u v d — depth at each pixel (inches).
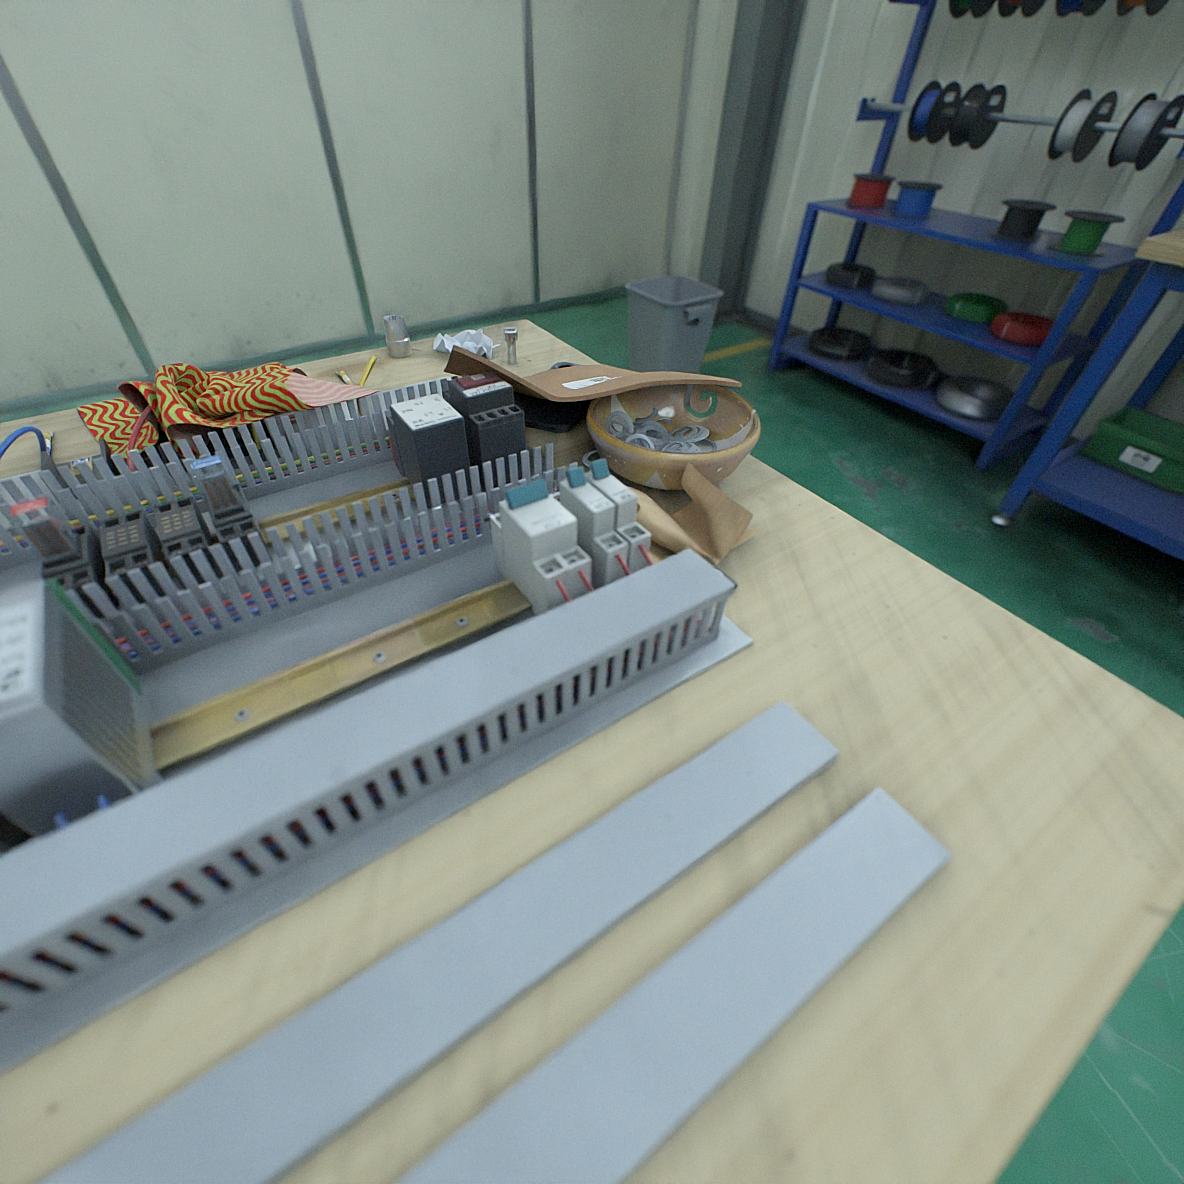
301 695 14.15
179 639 15.14
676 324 84.85
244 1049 9.31
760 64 100.38
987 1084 9.18
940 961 10.42
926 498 79.06
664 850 11.42
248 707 13.86
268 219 95.40
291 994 9.86
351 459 21.32
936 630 16.41
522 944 10.18
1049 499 79.51
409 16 90.35
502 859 11.56
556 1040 9.48
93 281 88.12
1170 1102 33.70
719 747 13.13
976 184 86.33
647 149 123.96
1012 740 13.82
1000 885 11.39
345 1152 8.47
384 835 11.74
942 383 89.60
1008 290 88.41
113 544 15.97
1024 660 15.66
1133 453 68.58
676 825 11.79
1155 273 54.59
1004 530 74.08
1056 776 13.15
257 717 13.67
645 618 13.42
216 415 21.62
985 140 77.43
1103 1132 32.69
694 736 13.72
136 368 97.29
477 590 17.04
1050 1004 9.98
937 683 15.03
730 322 128.13
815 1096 9.04
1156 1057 35.20
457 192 108.56
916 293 88.61
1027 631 16.45
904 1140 8.69
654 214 133.93
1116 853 11.90
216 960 10.20
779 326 104.42
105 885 8.98
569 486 15.96
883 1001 9.96
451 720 11.30
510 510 15.09
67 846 9.40
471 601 16.46
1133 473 69.30
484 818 12.16
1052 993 10.10
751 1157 8.52
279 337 106.32
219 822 9.74
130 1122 8.66
